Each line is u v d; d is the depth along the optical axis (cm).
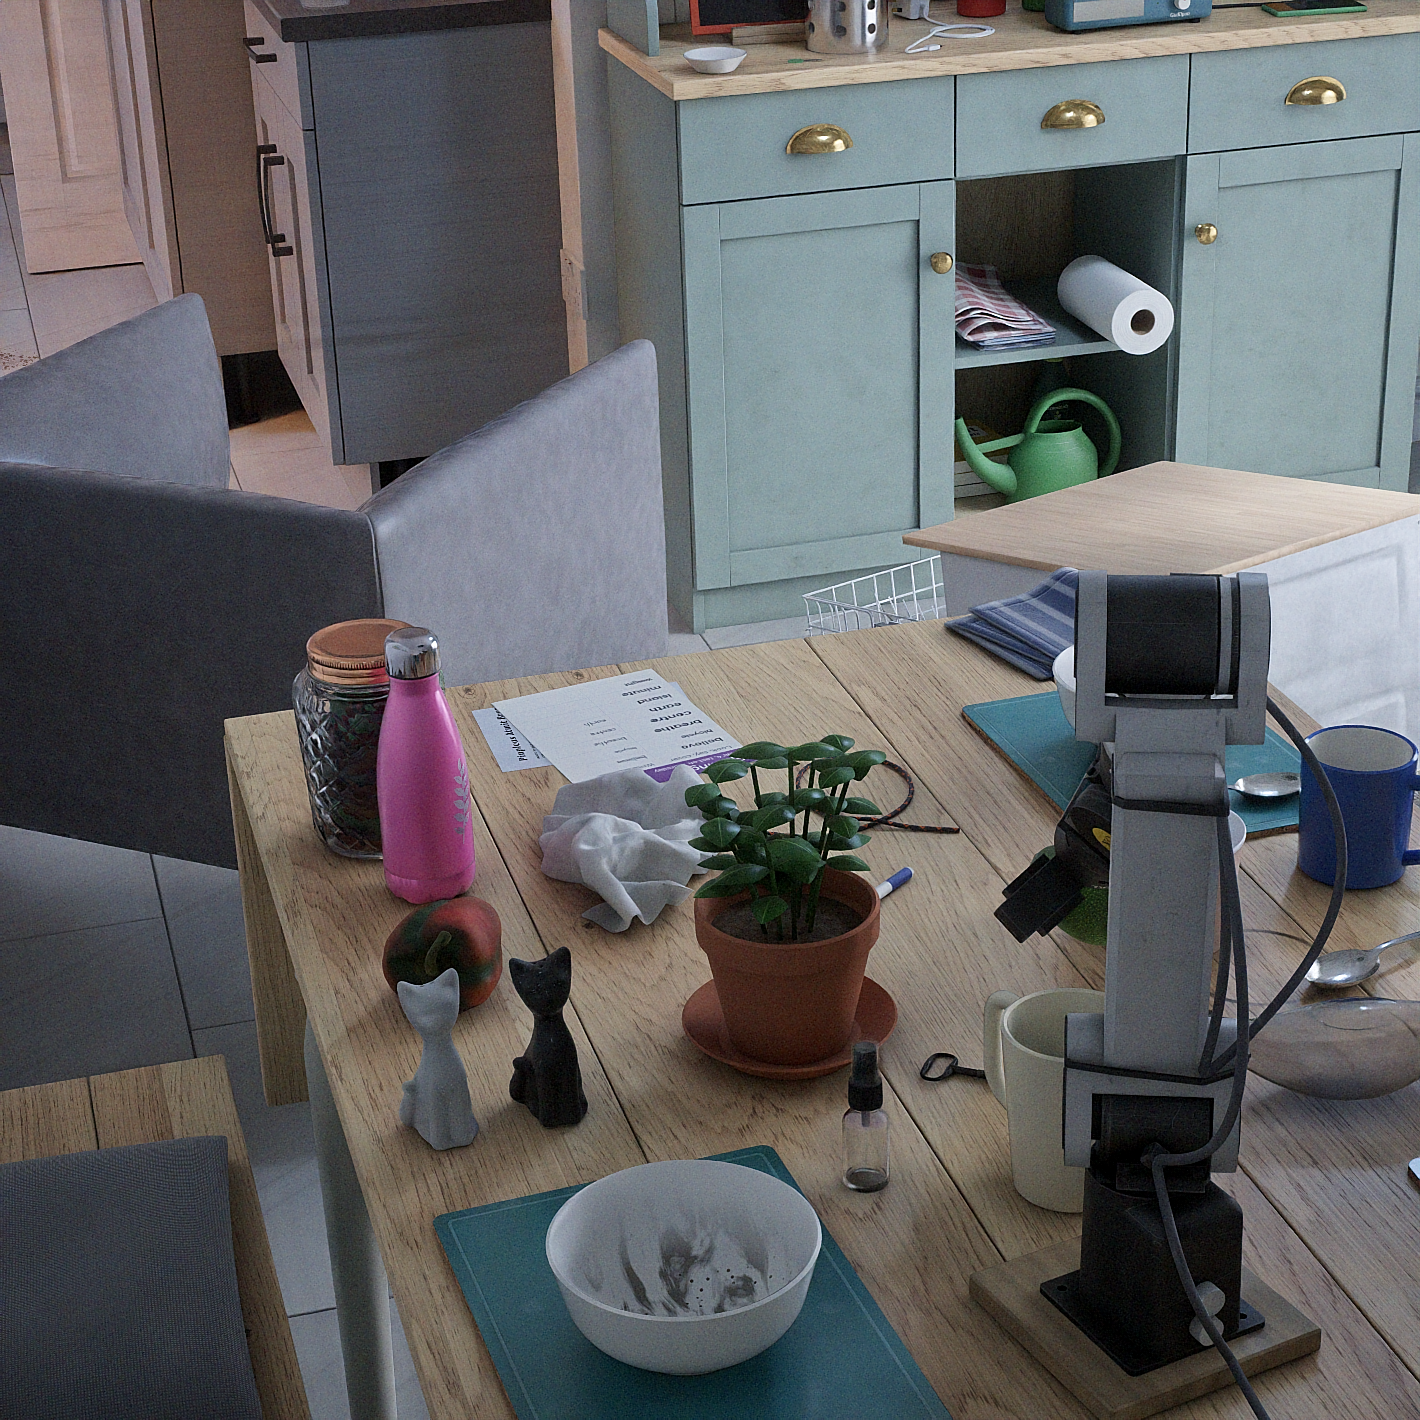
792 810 173.6
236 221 526.5
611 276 459.5
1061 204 472.4
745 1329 146.0
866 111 412.4
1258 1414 144.8
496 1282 159.1
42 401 328.9
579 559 325.4
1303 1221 163.0
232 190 524.0
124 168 626.2
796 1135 173.0
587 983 191.1
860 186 416.8
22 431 323.1
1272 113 430.6
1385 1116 172.9
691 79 402.1
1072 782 215.8
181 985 344.1
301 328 490.4
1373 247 445.5
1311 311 446.9
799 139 410.1
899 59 410.4
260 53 491.8
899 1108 175.5
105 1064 327.6
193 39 511.3
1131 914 137.9
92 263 653.4
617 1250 157.0
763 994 176.2
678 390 427.9
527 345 474.9
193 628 296.0
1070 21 421.4
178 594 295.3
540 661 319.6
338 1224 245.6
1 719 312.8
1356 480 460.7
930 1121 174.0
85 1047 331.2
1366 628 301.4
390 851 200.7
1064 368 473.0
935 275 425.7
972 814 212.7
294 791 220.3
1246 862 204.2
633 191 437.9
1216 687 135.2
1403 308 450.4
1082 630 133.1
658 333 435.2
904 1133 172.9
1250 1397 145.4
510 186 463.3
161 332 353.3
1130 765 133.1
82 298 631.9
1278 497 312.4
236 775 228.1
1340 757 203.3
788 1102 176.5
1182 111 426.3
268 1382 198.7
